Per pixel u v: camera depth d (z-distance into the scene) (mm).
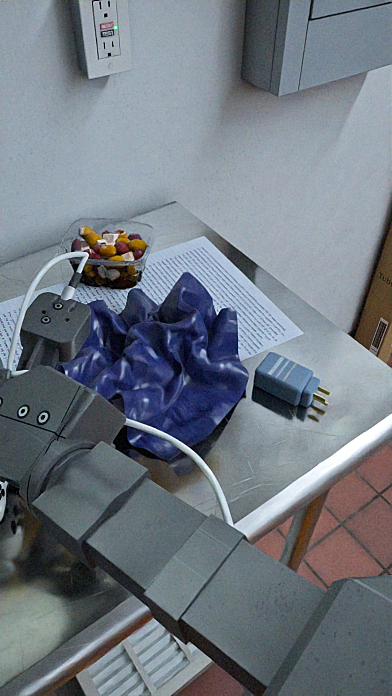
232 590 206
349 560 1427
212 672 1239
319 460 599
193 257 858
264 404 653
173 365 640
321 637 183
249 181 1100
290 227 1280
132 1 743
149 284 809
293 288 1456
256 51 872
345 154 1236
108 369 600
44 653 460
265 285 812
